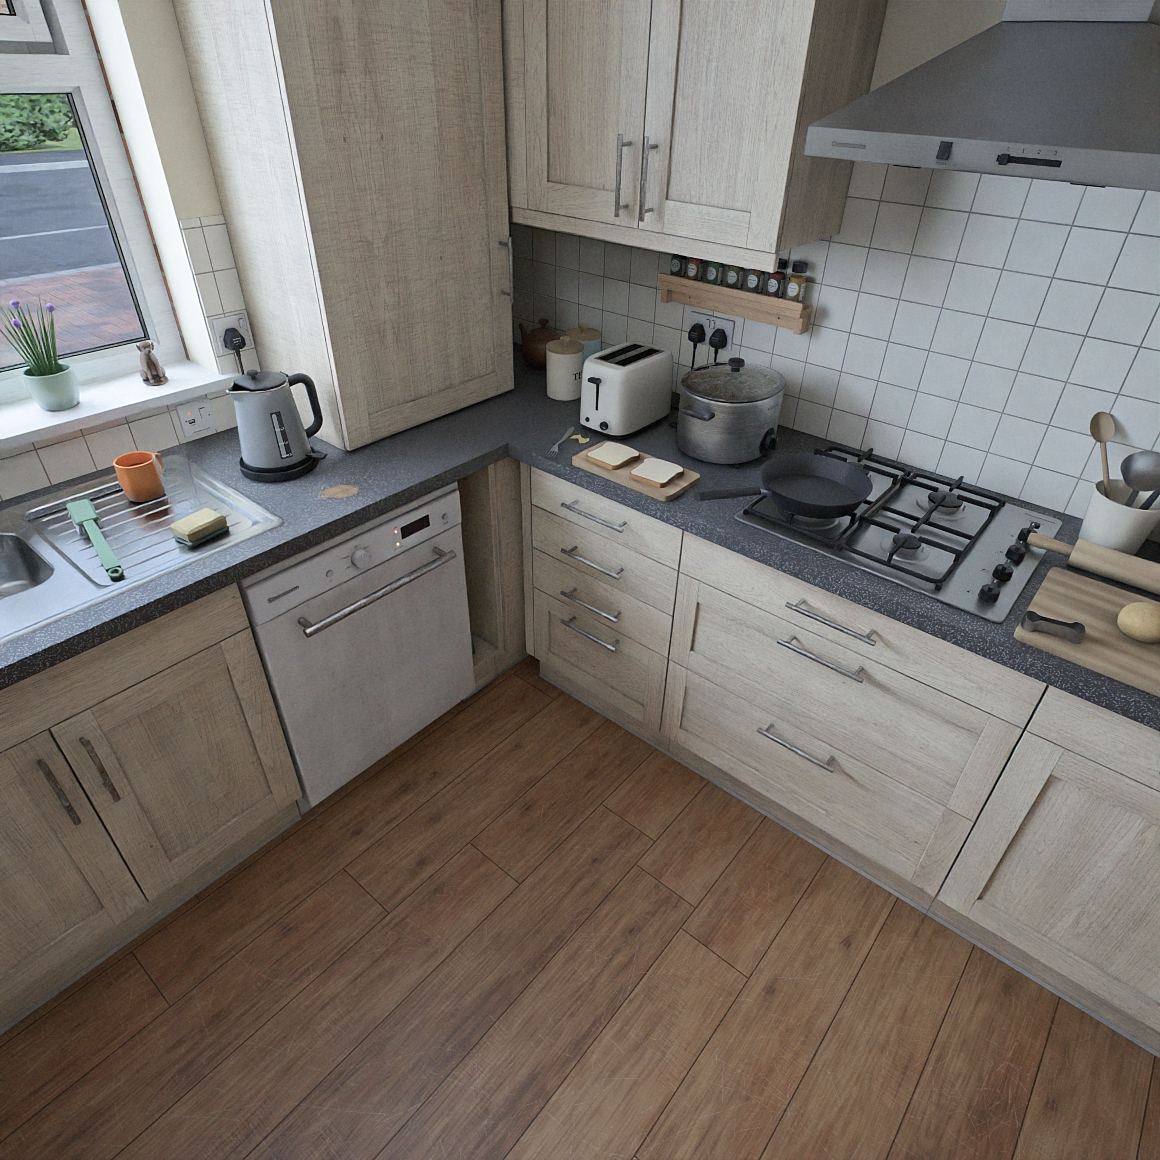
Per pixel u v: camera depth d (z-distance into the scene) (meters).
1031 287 1.579
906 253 1.706
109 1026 1.614
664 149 1.631
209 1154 1.433
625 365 1.917
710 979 1.730
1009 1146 1.478
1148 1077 1.586
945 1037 1.641
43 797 1.397
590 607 2.040
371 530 1.750
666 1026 1.644
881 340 1.826
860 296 1.813
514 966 1.743
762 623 1.721
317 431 1.856
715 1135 1.480
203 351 1.919
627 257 2.189
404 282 1.821
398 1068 1.563
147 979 1.697
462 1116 1.495
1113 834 1.401
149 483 1.642
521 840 2.022
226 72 1.528
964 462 1.826
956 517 1.683
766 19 1.398
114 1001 1.656
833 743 1.742
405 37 1.585
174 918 1.817
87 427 1.725
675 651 1.957
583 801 2.133
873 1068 1.586
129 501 1.670
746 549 1.605
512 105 1.835
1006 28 1.258
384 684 1.995
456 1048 1.597
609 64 1.635
